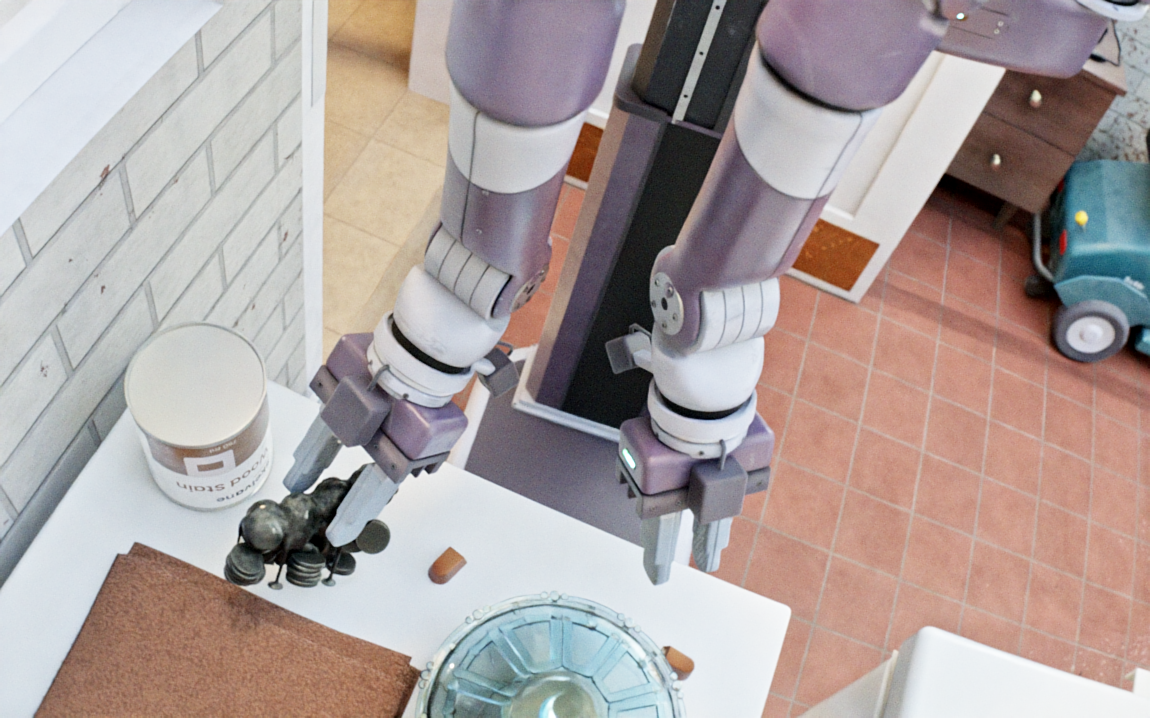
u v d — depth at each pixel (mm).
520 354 1638
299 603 742
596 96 450
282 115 1002
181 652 682
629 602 775
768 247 506
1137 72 2158
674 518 650
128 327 851
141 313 866
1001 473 1882
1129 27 2091
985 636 1644
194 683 670
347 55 2419
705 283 542
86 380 810
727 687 735
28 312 685
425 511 806
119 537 753
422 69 2306
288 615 718
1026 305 2191
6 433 710
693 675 740
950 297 2174
